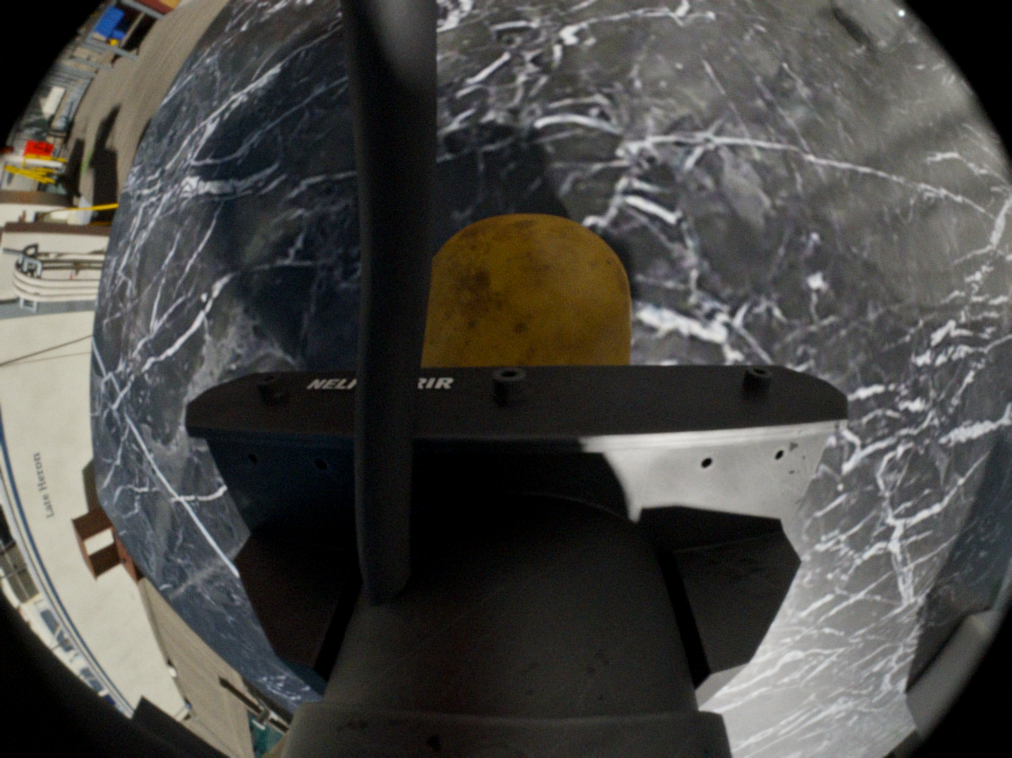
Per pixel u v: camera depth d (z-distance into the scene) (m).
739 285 0.137
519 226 0.102
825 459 0.139
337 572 0.058
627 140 0.136
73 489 1.220
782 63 0.108
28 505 0.766
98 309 0.224
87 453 1.355
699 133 0.129
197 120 0.172
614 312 0.103
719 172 0.130
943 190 0.091
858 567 0.139
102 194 1.388
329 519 0.060
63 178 1.611
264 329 0.179
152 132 0.183
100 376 0.235
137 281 0.201
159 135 0.182
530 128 0.142
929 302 0.111
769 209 0.128
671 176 0.135
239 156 0.168
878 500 0.133
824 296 0.129
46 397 0.950
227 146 0.169
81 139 1.511
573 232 0.102
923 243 0.106
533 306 0.095
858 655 0.143
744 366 0.056
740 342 0.141
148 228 0.193
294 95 0.157
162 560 0.253
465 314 0.101
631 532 0.055
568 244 0.098
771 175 0.125
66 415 1.136
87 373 1.280
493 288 0.098
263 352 0.181
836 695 0.150
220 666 1.817
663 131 0.132
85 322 1.182
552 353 0.096
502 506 0.052
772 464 0.052
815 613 0.148
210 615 0.247
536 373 0.056
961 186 0.082
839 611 0.145
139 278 0.200
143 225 0.194
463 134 0.147
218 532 0.215
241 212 0.173
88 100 1.489
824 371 0.134
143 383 0.213
